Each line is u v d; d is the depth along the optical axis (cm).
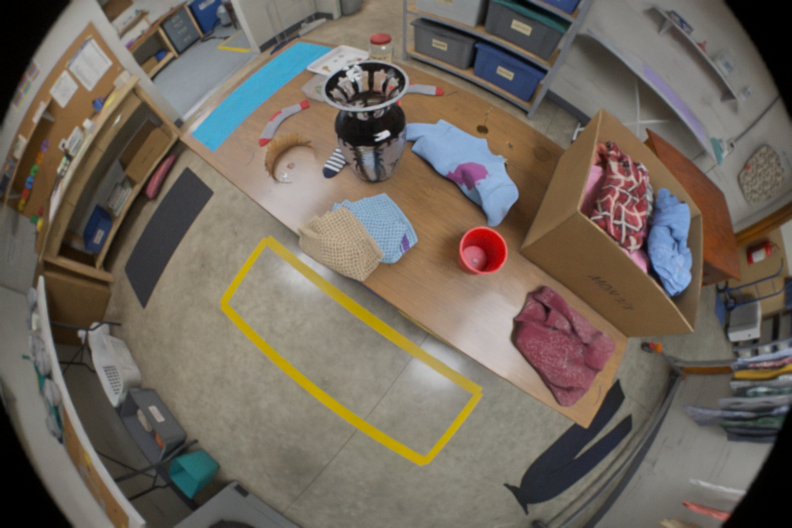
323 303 137.4
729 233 66.9
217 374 126.3
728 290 112.2
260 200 69.0
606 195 42.4
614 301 50.2
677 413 90.2
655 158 43.8
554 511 99.0
